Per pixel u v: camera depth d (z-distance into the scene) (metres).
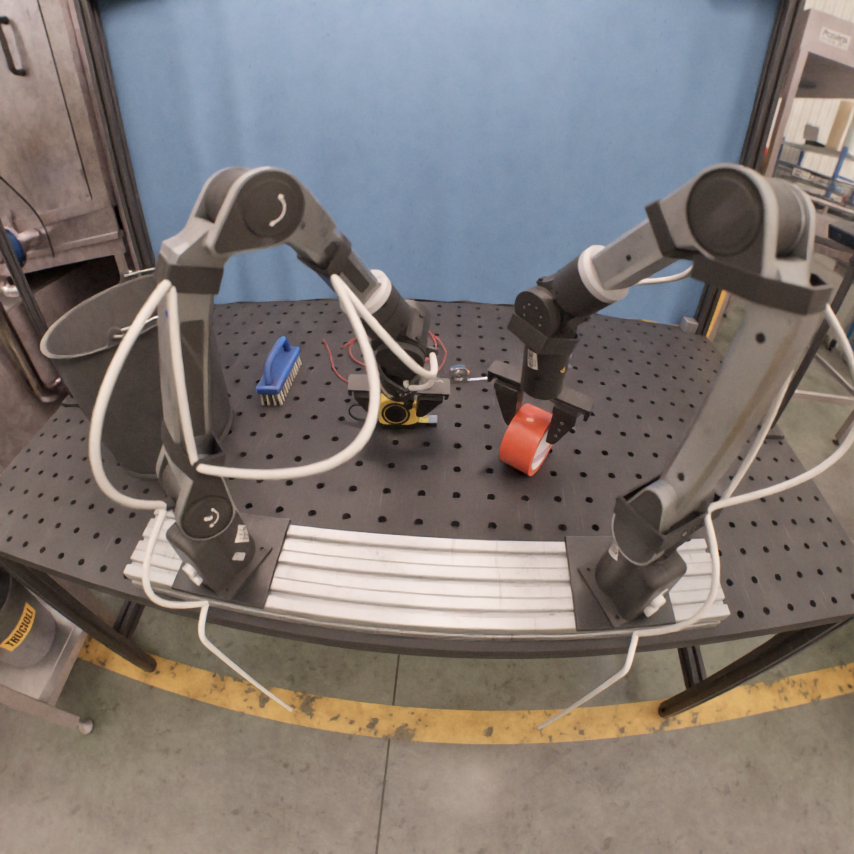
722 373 0.248
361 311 0.351
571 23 0.605
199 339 0.302
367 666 1.113
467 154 0.844
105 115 0.719
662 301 1.025
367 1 0.609
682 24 0.559
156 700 0.959
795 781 0.708
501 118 0.773
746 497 0.315
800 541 0.509
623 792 0.788
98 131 0.901
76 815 0.666
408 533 0.564
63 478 0.615
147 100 0.738
